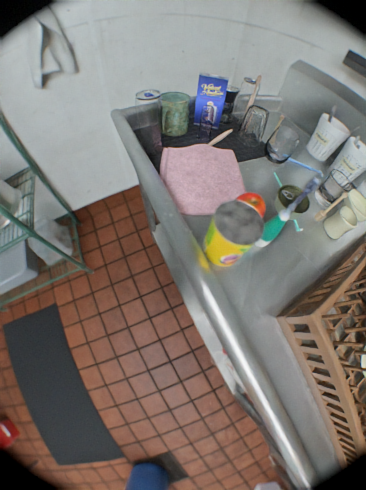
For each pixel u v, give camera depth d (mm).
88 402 793
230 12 401
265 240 309
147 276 1168
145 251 1238
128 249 1235
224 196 377
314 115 482
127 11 317
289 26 330
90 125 722
